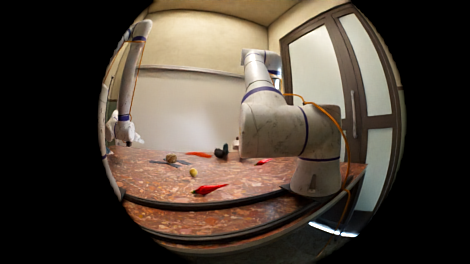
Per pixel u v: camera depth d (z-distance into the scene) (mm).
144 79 1080
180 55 1338
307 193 354
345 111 948
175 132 1258
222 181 569
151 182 391
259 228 217
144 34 383
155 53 1170
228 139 1536
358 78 808
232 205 341
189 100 1348
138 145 1025
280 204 361
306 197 348
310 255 490
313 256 456
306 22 1246
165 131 1204
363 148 763
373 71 664
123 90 393
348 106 921
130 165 480
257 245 204
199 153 1203
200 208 297
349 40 810
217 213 298
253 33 1845
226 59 1620
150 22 376
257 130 332
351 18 684
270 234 212
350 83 883
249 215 301
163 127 1195
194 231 195
